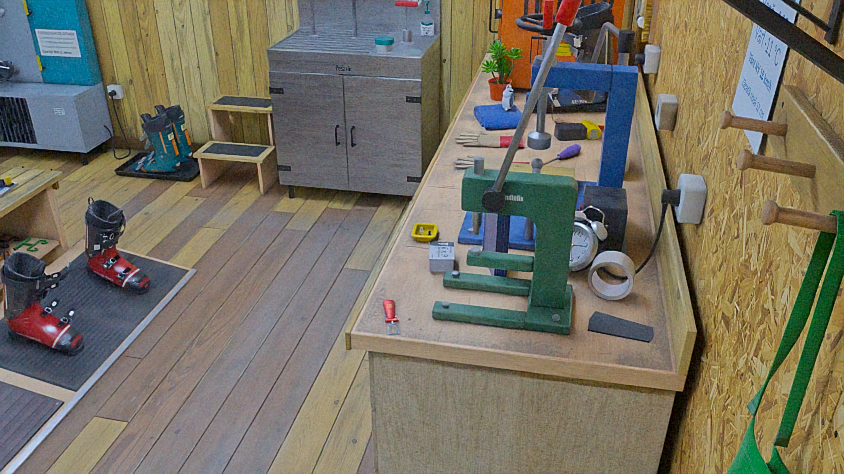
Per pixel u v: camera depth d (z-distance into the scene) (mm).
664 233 1632
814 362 697
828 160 720
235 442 2368
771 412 880
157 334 2888
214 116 4120
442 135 4140
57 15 4140
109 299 3013
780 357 753
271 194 4041
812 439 739
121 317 2936
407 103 3538
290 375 2670
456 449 1539
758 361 957
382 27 3872
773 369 763
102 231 2936
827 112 792
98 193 4052
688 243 1546
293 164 3837
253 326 2940
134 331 2884
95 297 3010
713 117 1412
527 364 1365
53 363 2647
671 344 1385
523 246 1700
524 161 2179
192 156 4439
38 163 4437
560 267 1404
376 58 3457
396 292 1545
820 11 843
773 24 270
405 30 3607
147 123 4053
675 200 1444
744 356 1026
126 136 4591
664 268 1581
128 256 3292
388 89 3523
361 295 3143
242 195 4028
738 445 1007
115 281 3054
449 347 1383
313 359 2753
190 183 4170
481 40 3831
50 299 2947
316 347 2819
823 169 731
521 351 1366
